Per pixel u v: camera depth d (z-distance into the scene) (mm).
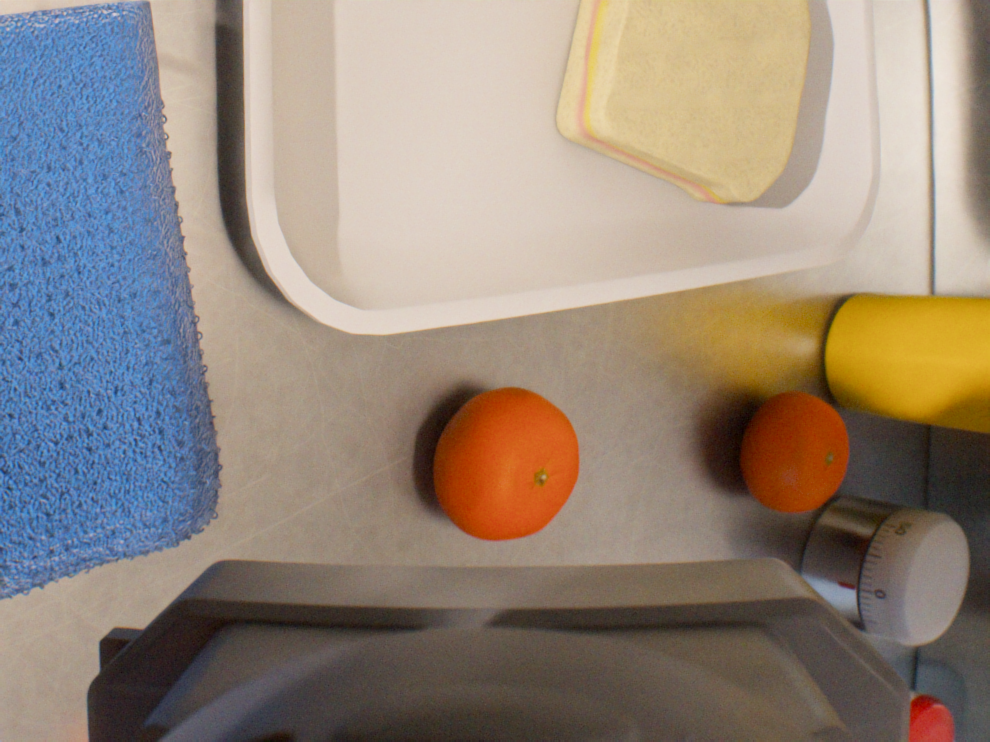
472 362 402
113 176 314
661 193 459
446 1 409
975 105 566
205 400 329
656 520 445
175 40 353
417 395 388
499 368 409
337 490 366
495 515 361
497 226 411
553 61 434
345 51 383
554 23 436
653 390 451
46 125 305
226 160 358
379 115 388
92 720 148
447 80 405
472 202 405
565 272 411
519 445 367
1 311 293
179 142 350
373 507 373
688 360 464
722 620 146
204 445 321
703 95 442
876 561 463
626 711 80
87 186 310
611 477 434
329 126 376
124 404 308
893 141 565
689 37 439
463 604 152
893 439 544
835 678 143
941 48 586
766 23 467
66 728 302
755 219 487
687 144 433
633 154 434
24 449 291
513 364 413
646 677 89
